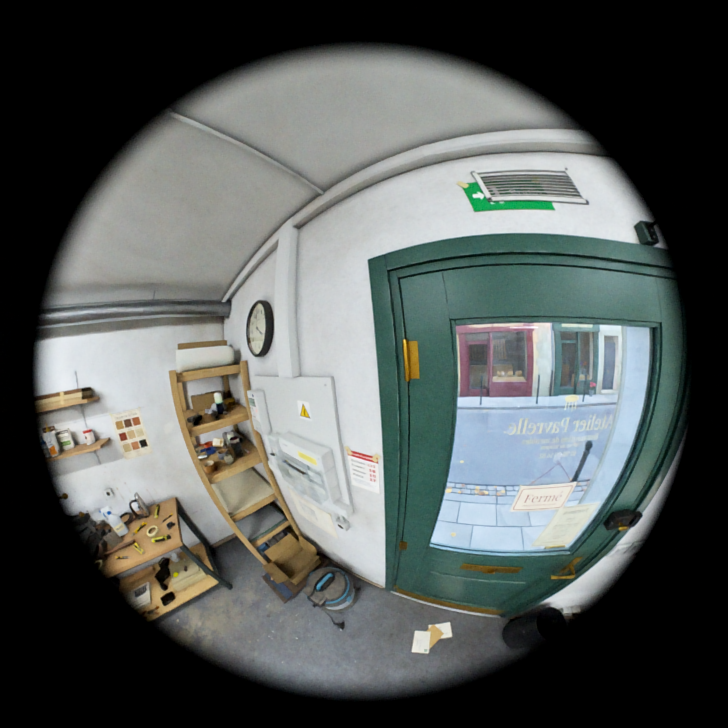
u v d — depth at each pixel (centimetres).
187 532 58.5
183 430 55.0
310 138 16.7
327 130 14.9
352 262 44.8
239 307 97.9
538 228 16.0
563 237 12.3
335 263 48.1
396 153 24.2
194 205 23.0
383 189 34.3
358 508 58.4
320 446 58.9
